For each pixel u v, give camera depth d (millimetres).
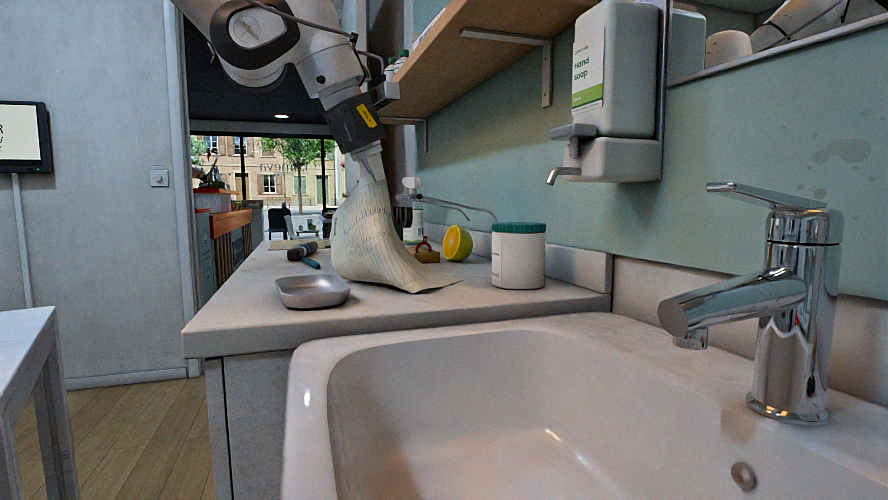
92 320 2283
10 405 432
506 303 585
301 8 585
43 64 2098
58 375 728
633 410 424
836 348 366
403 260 658
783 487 290
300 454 271
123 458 1670
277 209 8419
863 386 348
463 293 644
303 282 675
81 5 2120
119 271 2299
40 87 2105
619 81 500
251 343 487
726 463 330
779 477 292
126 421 1955
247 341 486
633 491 408
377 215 671
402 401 493
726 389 358
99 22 2152
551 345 529
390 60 1467
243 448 500
